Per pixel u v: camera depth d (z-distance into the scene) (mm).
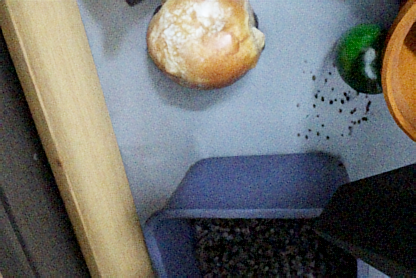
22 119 485
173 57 427
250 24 419
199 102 507
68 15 492
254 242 515
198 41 410
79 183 492
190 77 431
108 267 538
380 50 359
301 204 405
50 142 461
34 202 494
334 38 420
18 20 419
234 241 530
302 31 430
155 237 476
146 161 571
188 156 544
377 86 361
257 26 430
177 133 536
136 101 538
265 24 441
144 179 585
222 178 481
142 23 492
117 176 569
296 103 463
